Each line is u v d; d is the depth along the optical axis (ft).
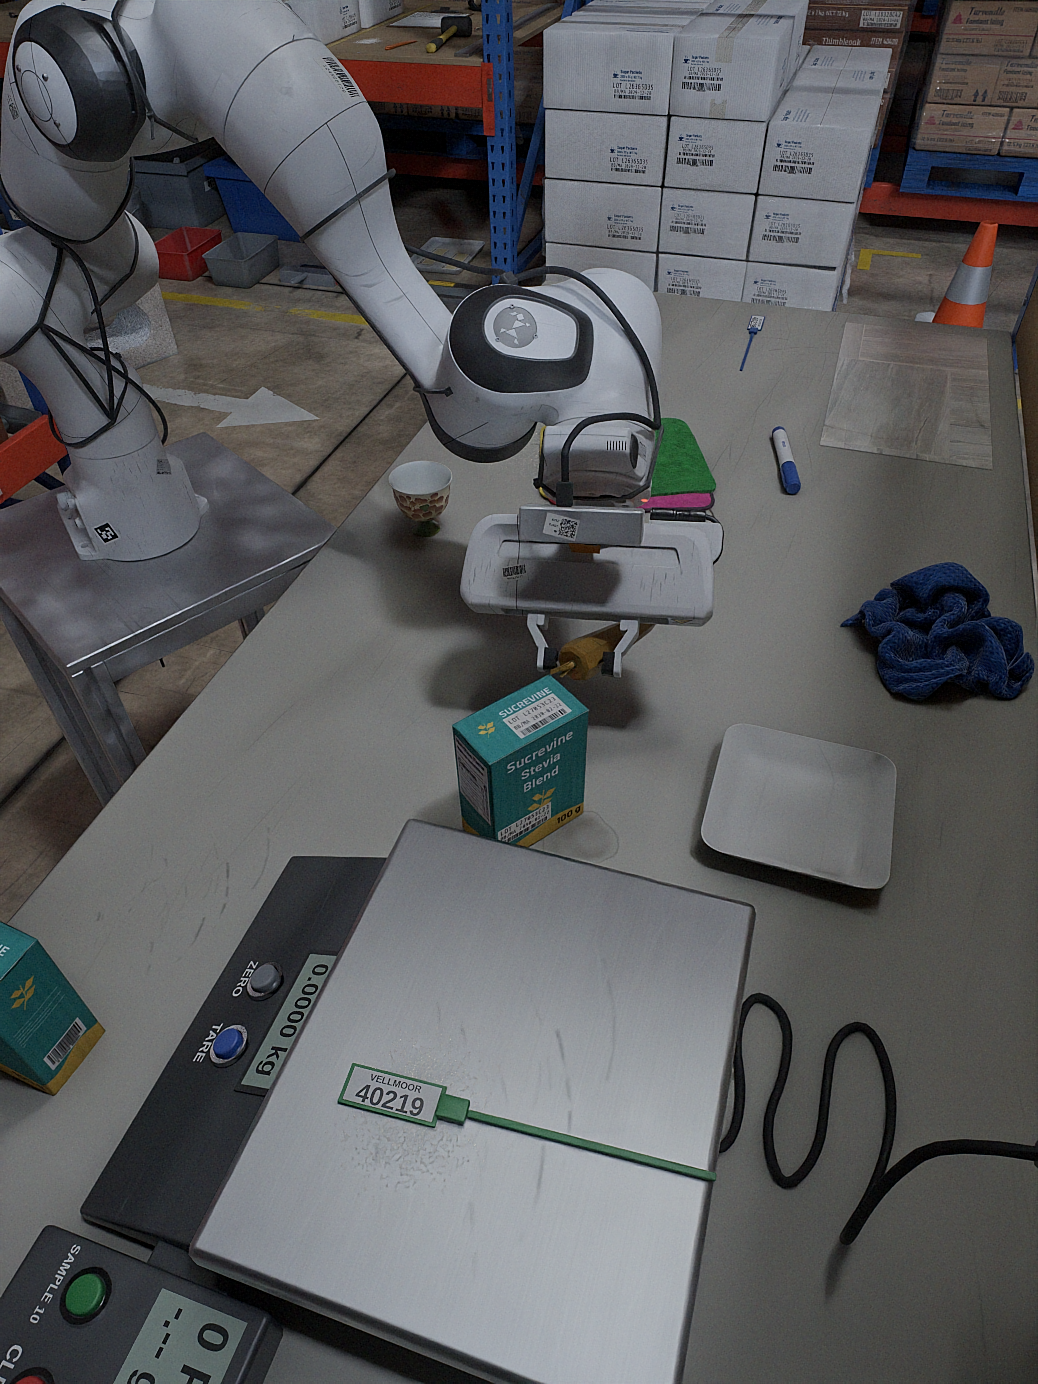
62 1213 1.783
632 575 2.320
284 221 13.569
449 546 3.345
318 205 2.324
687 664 2.870
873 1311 1.644
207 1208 1.616
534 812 2.295
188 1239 1.584
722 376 4.274
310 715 2.740
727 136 9.072
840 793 2.487
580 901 1.886
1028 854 2.338
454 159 14.566
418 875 1.939
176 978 2.135
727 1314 1.645
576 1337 1.353
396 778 2.558
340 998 1.743
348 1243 1.447
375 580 3.208
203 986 2.119
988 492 3.534
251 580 3.842
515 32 10.562
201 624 3.792
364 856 2.372
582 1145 1.533
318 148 2.222
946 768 2.547
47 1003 1.843
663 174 9.570
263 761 2.613
